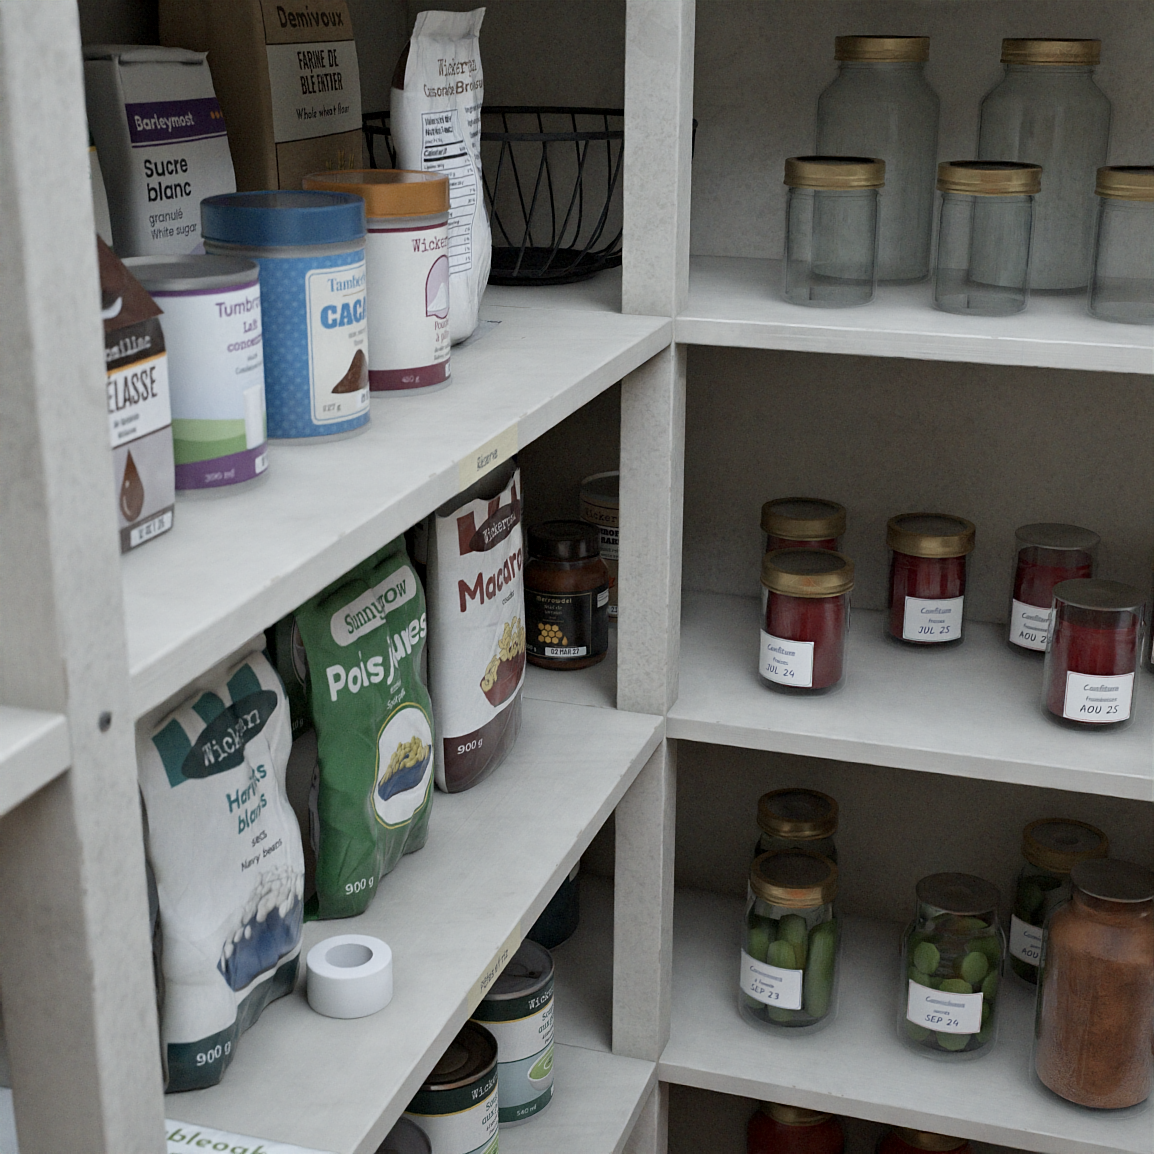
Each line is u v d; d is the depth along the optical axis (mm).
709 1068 1437
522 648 1278
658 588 1320
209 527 776
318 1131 865
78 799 591
